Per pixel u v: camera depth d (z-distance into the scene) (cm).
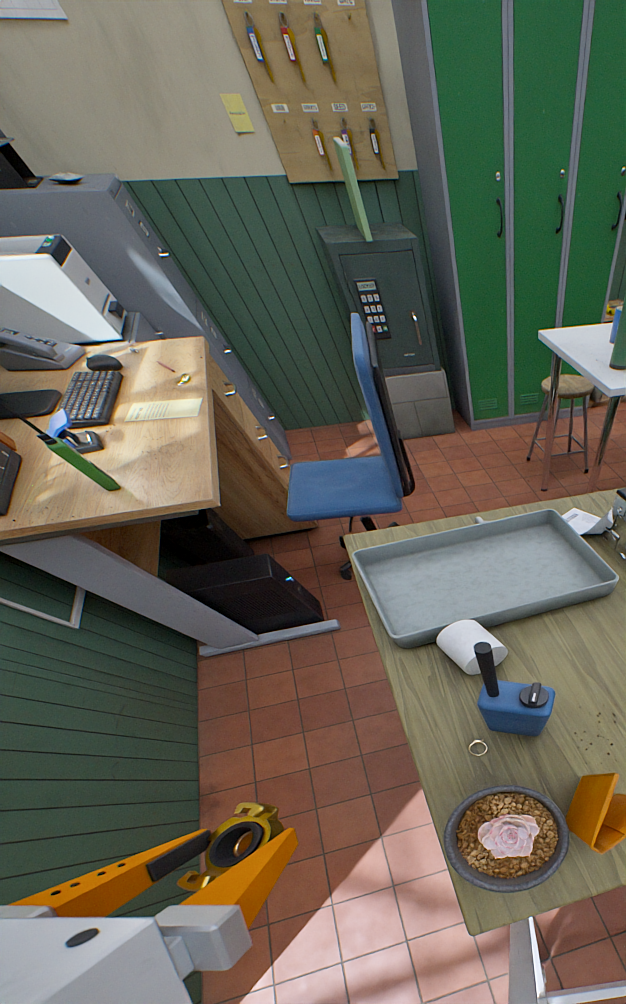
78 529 79.9
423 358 185.2
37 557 84.0
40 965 8.8
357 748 123.7
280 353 190.1
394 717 129.5
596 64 118.3
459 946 96.4
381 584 42.7
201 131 127.3
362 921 99.1
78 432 92.2
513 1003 28.6
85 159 126.5
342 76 124.0
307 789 116.7
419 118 128.9
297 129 131.0
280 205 146.4
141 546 118.5
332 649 144.0
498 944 96.7
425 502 191.1
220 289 163.4
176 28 110.8
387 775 119.1
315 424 227.3
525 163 133.4
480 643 15.8
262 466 141.8
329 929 98.2
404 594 42.0
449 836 22.2
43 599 95.4
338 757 122.1
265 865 15.3
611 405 116.9
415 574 43.6
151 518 82.0
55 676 90.2
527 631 39.8
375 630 39.8
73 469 84.1
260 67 118.9
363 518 143.8
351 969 93.9
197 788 116.3
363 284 153.6
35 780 77.8
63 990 8.3
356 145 137.3
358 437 222.9
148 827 96.3
